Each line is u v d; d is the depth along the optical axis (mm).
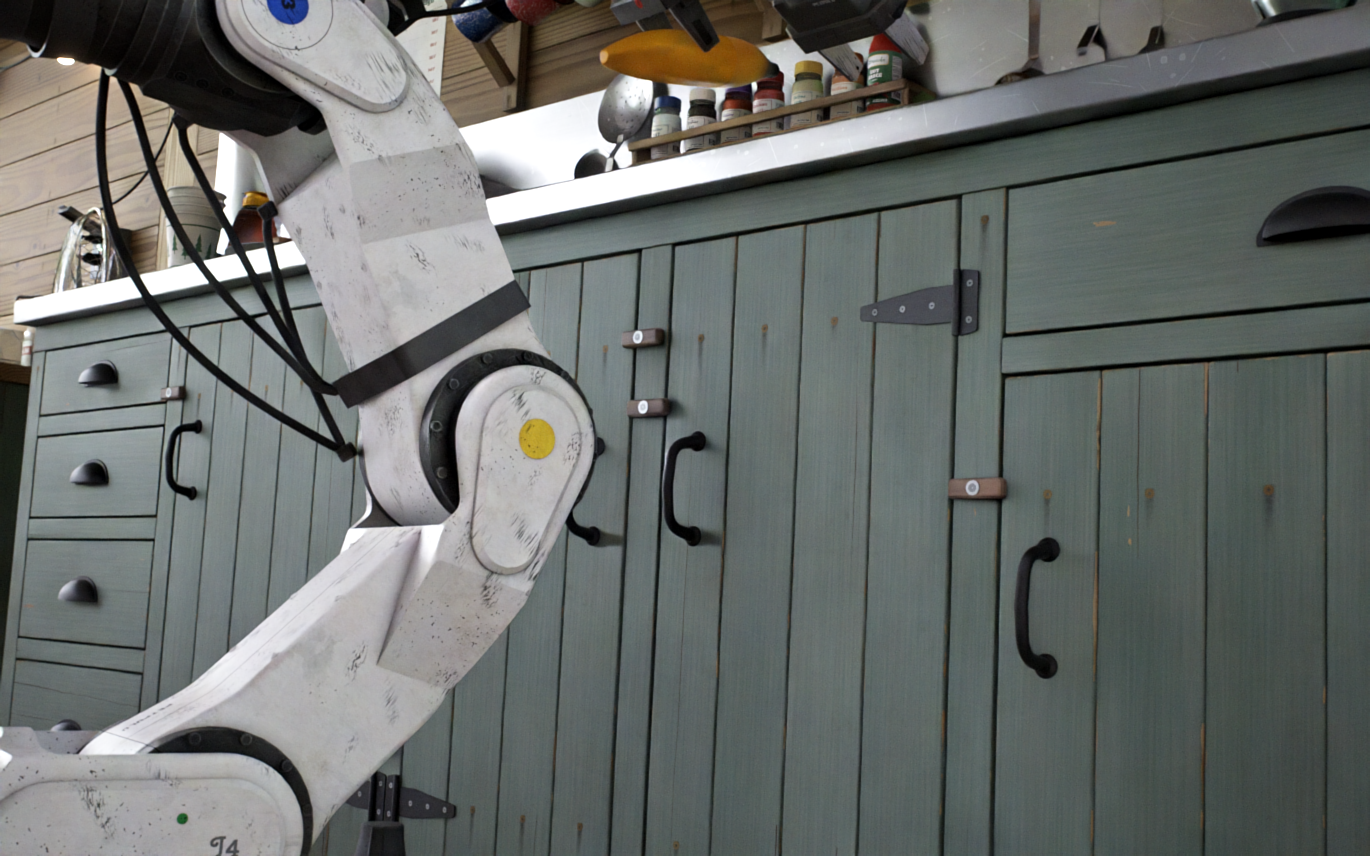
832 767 1439
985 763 1332
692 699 1564
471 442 1142
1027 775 1304
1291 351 1199
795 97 2262
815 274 1522
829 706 1449
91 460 2469
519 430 1154
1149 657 1244
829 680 1453
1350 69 1192
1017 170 1381
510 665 1752
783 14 1446
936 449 1403
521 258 1824
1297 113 1215
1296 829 1151
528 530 1152
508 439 1149
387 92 1128
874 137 1455
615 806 1618
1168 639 1235
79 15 1057
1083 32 2017
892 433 1438
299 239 1225
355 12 1119
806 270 1530
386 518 1282
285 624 1146
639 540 1640
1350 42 1163
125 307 2450
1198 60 1244
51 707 2466
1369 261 1165
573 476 1187
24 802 949
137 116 1163
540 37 2787
